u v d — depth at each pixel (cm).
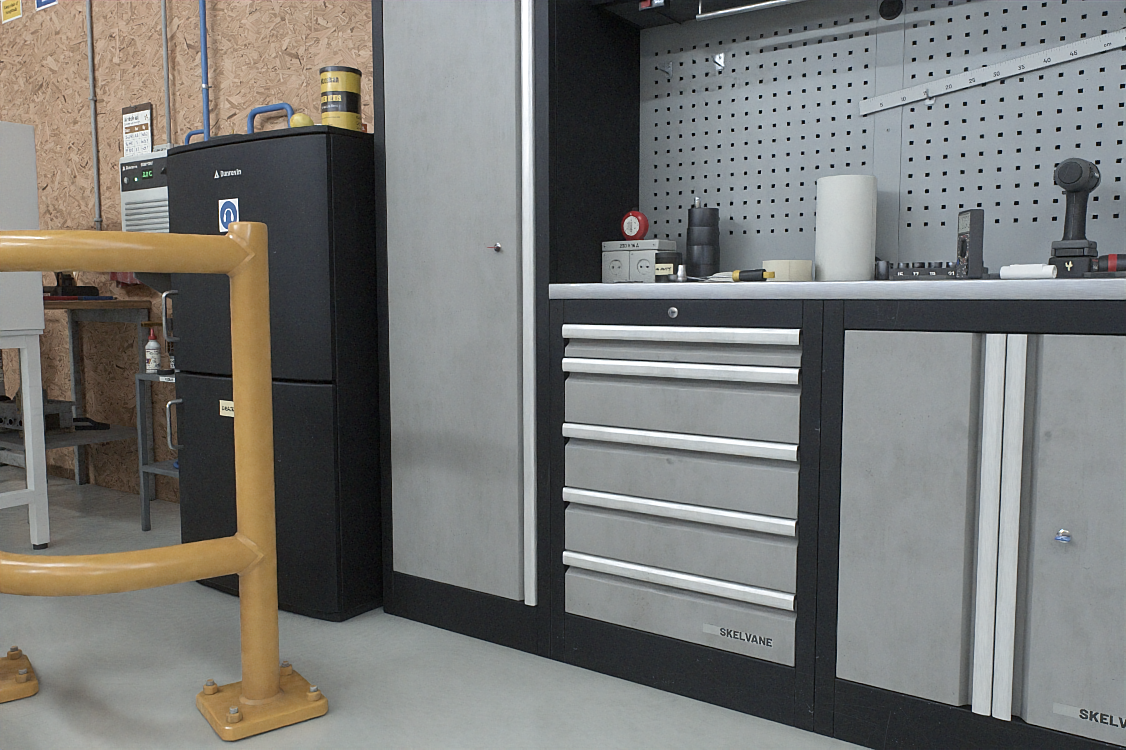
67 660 228.6
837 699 186.5
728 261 239.4
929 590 174.4
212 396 271.5
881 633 180.3
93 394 435.1
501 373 230.9
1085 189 178.1
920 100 209.3
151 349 347.2
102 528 358.1
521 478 230.8
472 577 241.6
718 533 199.7
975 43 201.8
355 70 262.3
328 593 252.2
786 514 189.9
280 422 254.9
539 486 226.6
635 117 249.4
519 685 213.5
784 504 190.0
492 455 234.6
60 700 206.0
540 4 215.9
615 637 216.9
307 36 331.0
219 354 267.8
